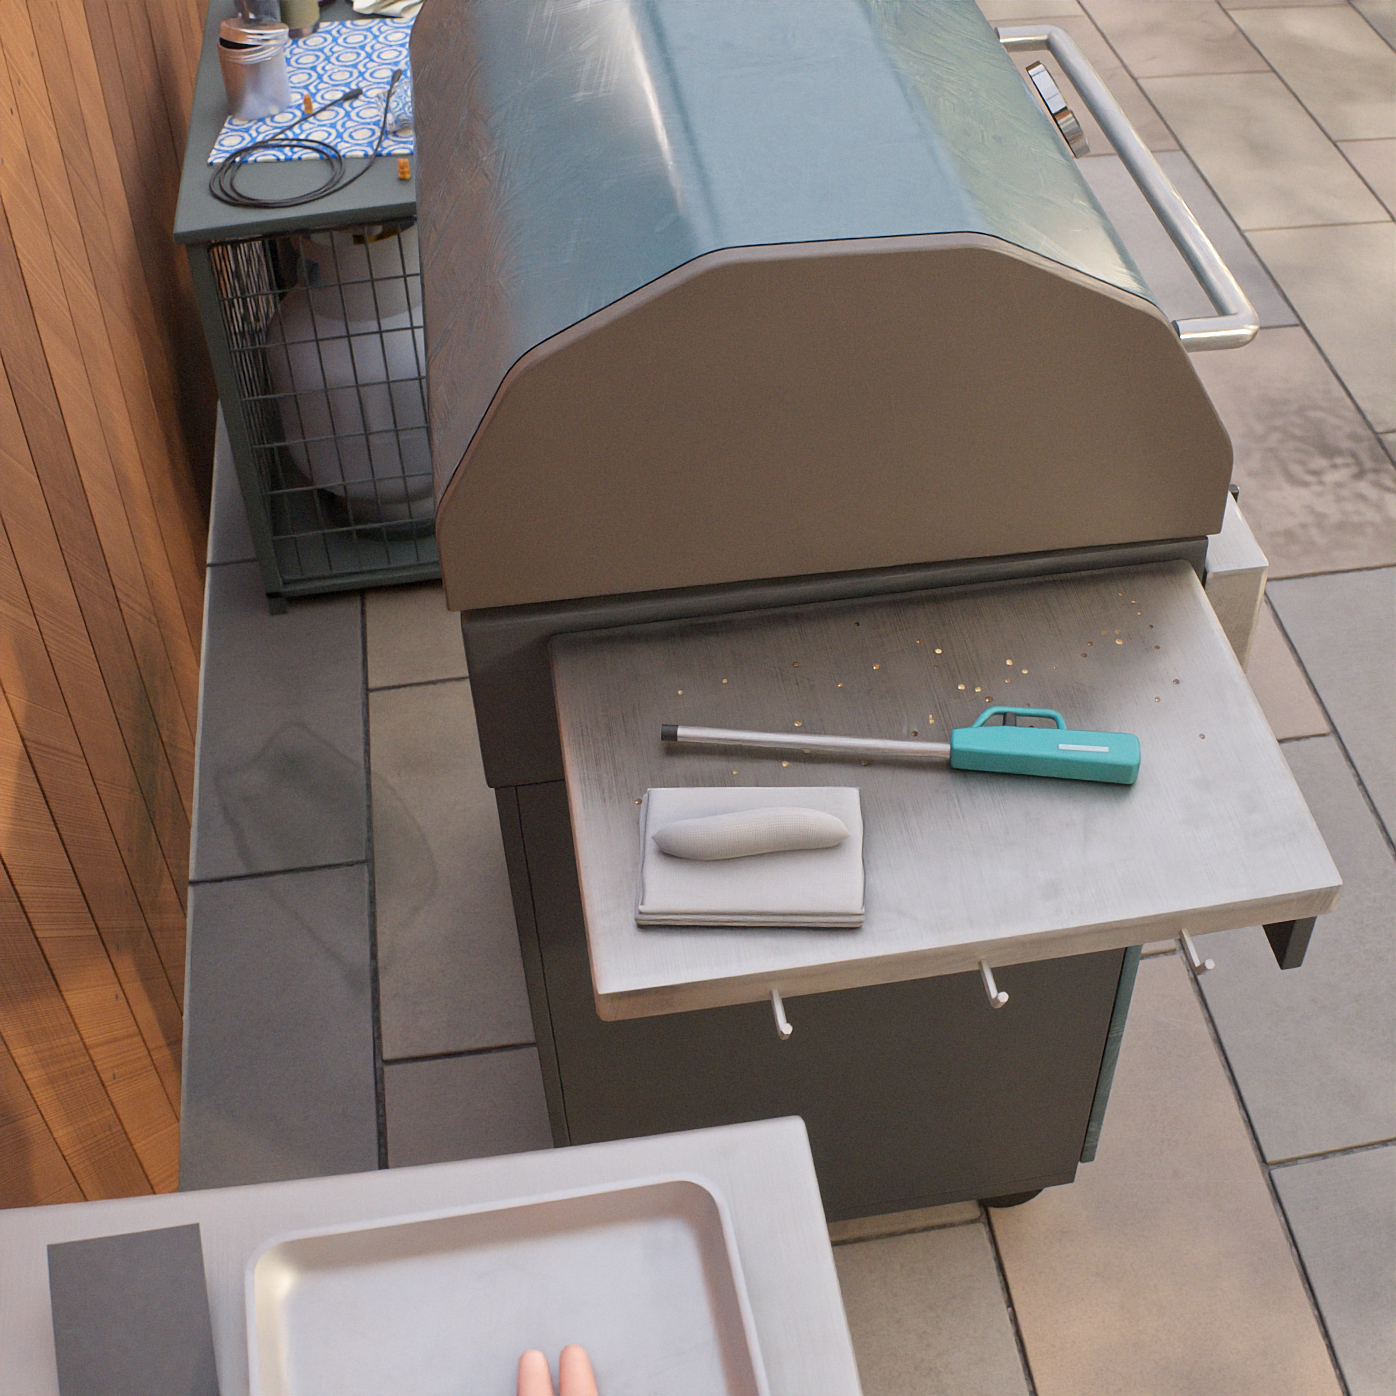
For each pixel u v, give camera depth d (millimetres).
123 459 2169
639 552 1237
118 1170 1723
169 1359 898
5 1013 1445
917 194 1153
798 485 1218
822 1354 908
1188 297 3157
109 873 1860
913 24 1370
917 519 1252
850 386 1171
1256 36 3873
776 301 1120
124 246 2294
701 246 1114
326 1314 927
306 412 2526
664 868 1106
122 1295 913
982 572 1294
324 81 2466
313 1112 2076
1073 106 3645
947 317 1145
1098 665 1233
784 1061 1655
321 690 2547
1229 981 2163
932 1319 1879
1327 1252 1908
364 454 2543
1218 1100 2049
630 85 1280
